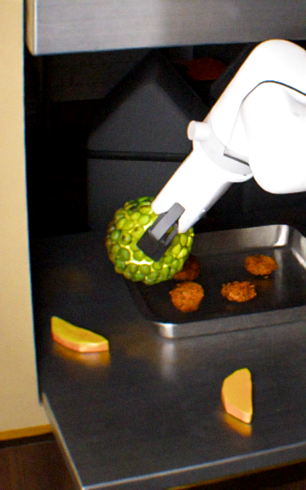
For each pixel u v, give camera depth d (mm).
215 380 1241
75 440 1096
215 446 1115
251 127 889
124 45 1017
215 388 1225
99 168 2868
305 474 1159
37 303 1372
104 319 1352
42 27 969
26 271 1111
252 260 1513
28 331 1143
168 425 1143
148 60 2973
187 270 1449
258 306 1421
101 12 991
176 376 1241
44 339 1288
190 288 1378
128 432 1122
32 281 1428
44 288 1413
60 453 1216
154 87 2790
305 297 1457
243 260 1549
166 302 1408
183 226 1025
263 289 1469
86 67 4703
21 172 1062
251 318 1350
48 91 4290
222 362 1281
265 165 860
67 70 4665
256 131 879
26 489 1215
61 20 975
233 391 1196
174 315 1377
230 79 3332
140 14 1011
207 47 4635
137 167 2880
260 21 1076
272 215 1716
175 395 1202
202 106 3110
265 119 873
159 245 1055
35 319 1332
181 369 1257
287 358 1304
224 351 1306
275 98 878
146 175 2893
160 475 1060
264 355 1306
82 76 4712
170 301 1412
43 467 1213
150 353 1285
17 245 1093
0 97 1018
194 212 1008
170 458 1086
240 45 4261
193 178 984
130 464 1068
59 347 1274
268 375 1262
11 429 1185
